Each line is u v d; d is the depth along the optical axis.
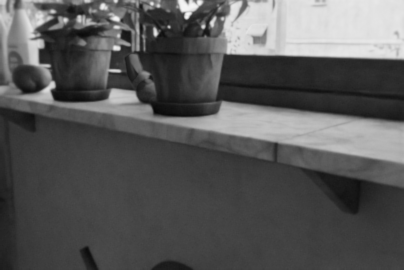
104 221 1.354
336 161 0.563
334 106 0.867
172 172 1.136
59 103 0.972
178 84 0.805
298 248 0.926
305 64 0.908
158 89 0.833
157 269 0.910
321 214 0.881
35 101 1.013
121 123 0.826
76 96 0.987
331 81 0.878
